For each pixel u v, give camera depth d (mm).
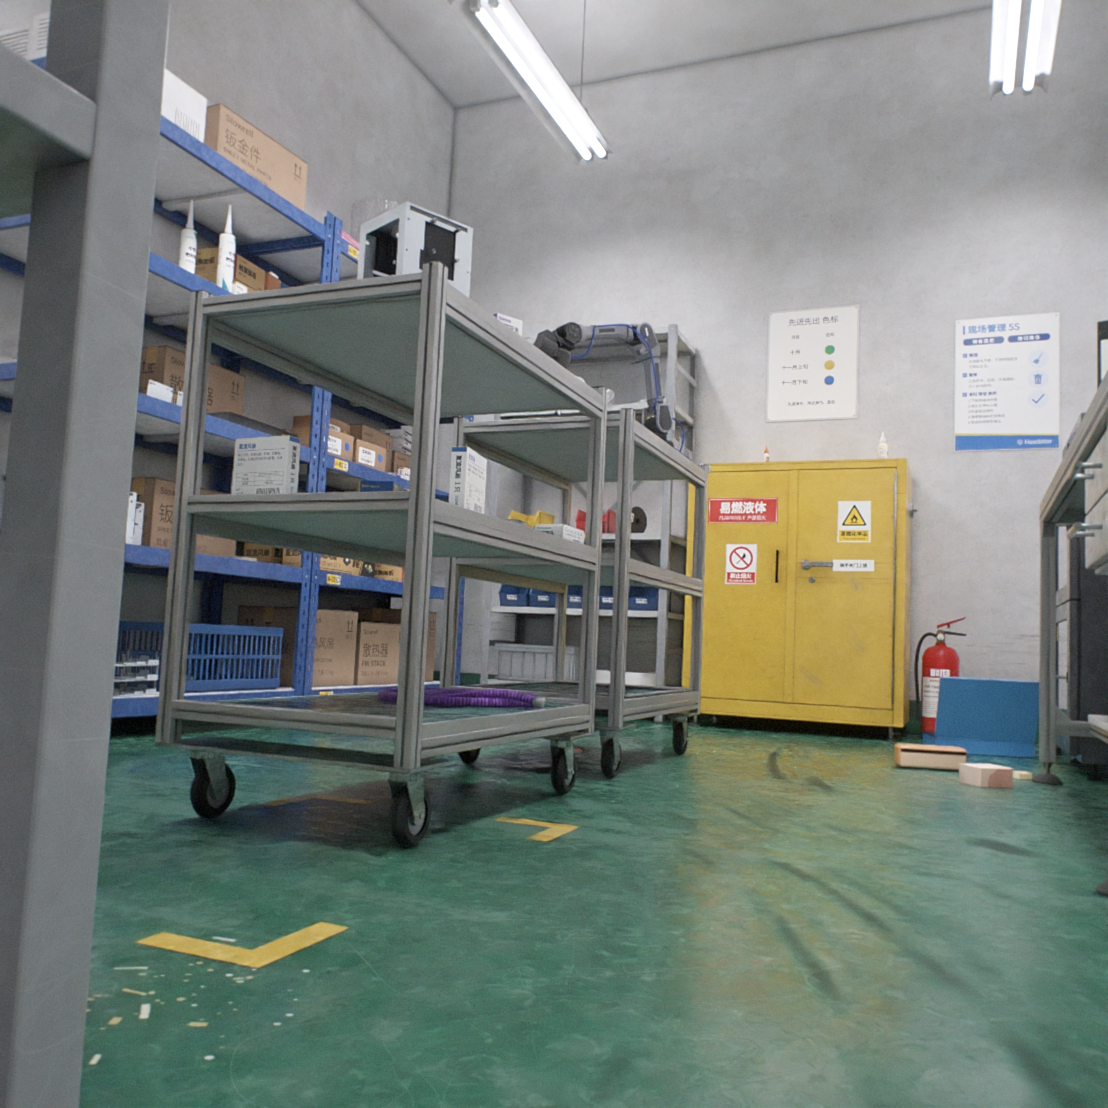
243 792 2008
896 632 3922
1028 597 4178
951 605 4291
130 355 363
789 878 1466
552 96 4188
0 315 2940
